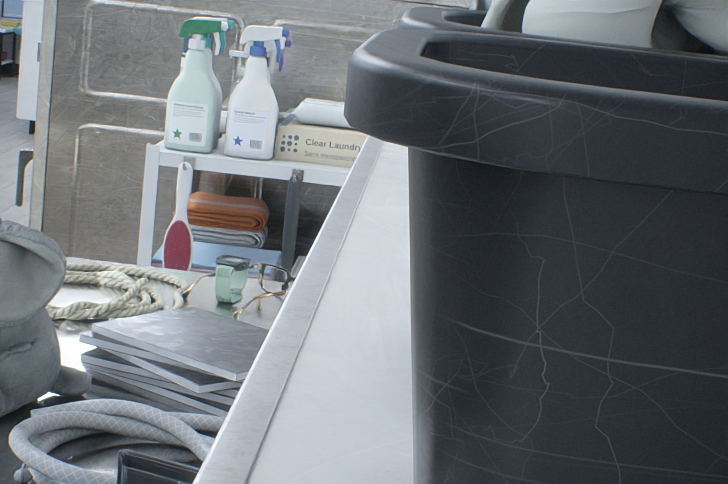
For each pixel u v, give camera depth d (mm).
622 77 431
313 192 3630
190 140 3142
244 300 2212
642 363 307
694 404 309
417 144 297
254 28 3104
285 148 3184
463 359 318
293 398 510
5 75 13751
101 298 2133
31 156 4326
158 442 1571
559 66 432
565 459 315
